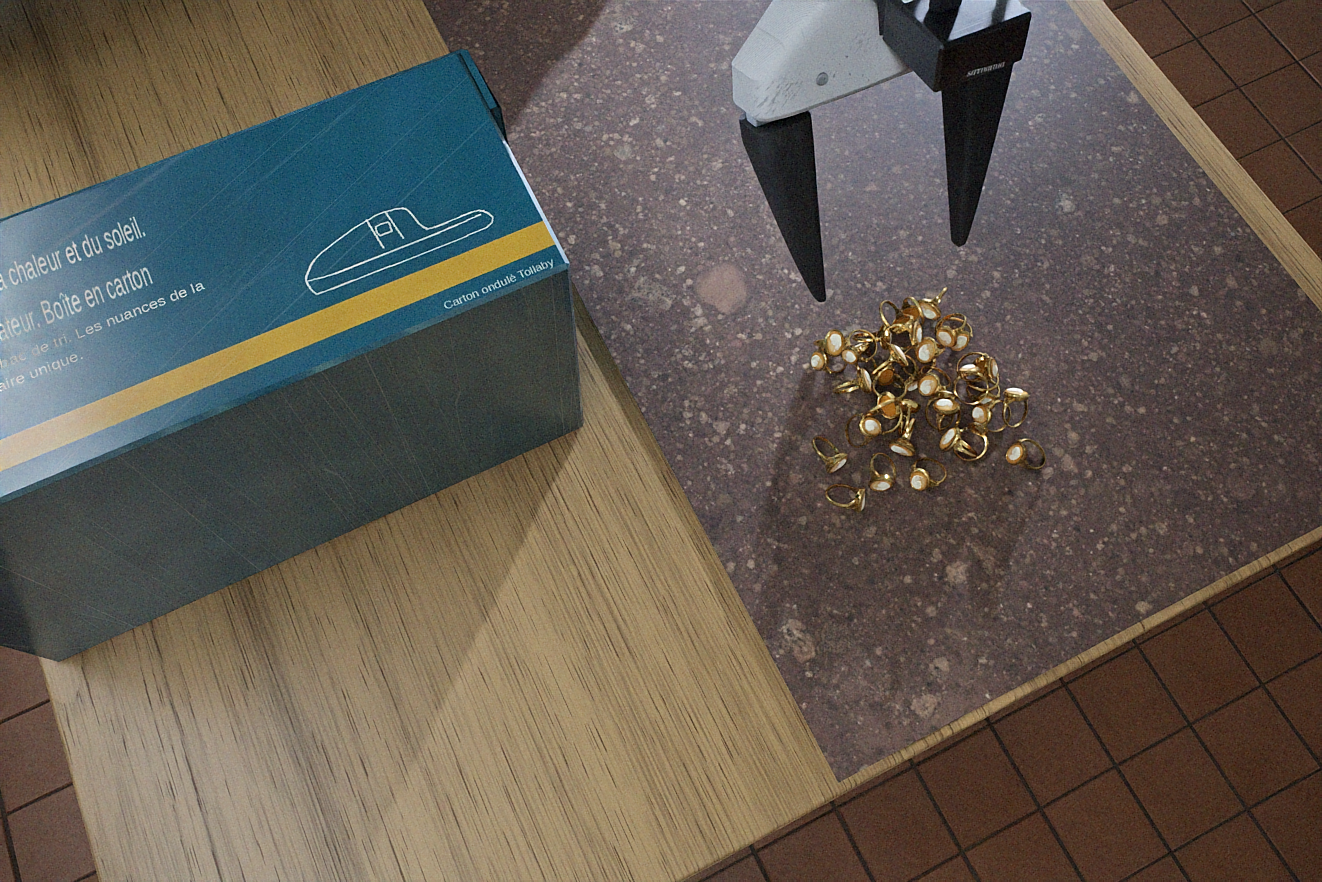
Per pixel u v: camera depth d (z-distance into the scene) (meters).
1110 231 0.685
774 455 0.626
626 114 0.718
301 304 0.441
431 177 0.463
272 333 0.436
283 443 0.474
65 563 0.480
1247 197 0.697
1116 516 0.613
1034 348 0.653
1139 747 1.339
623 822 0.552
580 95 0.723
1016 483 0.620
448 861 0.544
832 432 0.632
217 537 0.531
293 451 0.485
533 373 0.531
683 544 0.607
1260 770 1.331
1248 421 0.636
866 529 0.609
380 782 0.558
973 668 0.580
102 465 0.420
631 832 0.550
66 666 0.580
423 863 0.544
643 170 0.701
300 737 0.567
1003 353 0.652
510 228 0.456
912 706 0.572
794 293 0.667
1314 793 1.322
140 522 0.478
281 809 0.553
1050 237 0.683
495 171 0.465
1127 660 1.380
